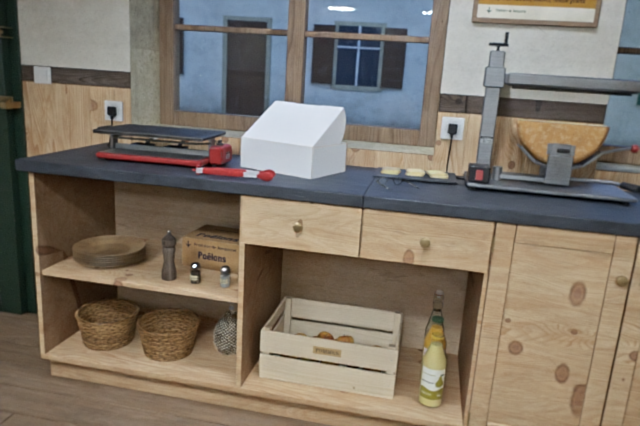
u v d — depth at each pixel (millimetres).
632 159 2275
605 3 1944
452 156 2166
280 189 1743
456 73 2094
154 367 2083
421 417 1881
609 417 1718
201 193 2394
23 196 2579
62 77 2418
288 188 1738
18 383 2135
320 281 2377
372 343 2293
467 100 2108
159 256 2280
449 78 2103
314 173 1908
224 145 2032
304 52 2464
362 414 1967
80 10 2332
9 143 2482
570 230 1615
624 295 1626
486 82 1943
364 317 2274
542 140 1888
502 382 1768
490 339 1737
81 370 2168
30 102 2476
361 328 2389
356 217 1733
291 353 2013
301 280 2394
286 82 2486
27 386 2119
